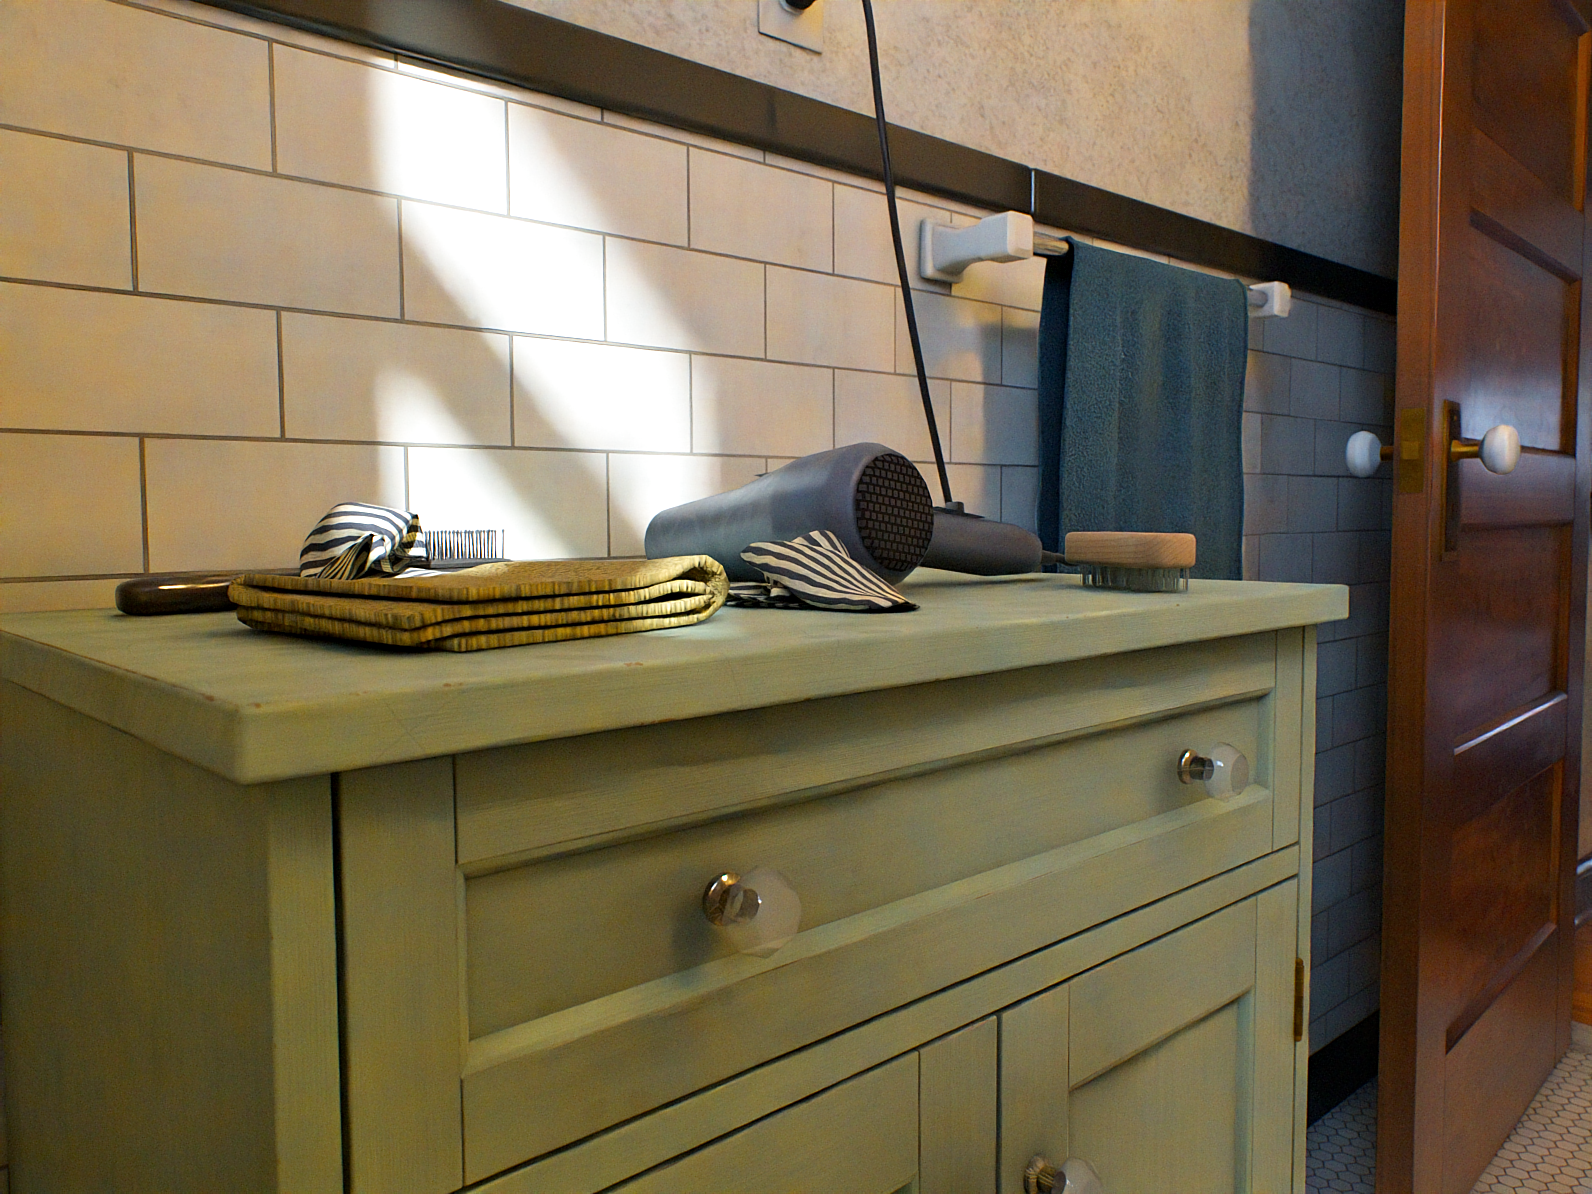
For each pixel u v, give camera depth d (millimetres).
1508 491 1542
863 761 500
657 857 440
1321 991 1729
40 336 630
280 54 706
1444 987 1416
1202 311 1248
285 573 645
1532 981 1746
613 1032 421
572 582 467
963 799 558
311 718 329
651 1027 432
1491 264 1490
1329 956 1743
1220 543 1290
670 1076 438
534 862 404
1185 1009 689
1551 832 1856
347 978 355
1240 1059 750
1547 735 1754
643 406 890
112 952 462
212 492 691
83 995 498
